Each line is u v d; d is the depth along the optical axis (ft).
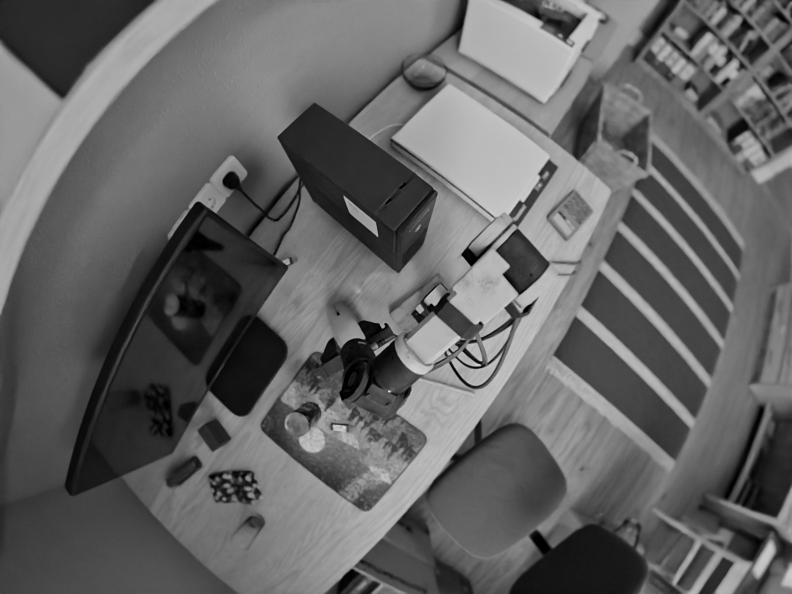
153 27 0.333
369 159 1.643
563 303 4.933
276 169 2.435
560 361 4.749
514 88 2.933
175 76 1.125
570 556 2.132
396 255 1.984
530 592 2.023
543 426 4.594
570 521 4.062
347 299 2.473
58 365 1.256
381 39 2.309
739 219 5.357
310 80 2.025
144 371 1.176
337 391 2.346
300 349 2.404
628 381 4.682
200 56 1.167
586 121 5.280
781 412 3.749
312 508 2.182
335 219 2.533
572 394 4.679
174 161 1.481
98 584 1.024
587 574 1.789
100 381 0.949
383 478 2.233
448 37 3.207
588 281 5.001
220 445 2.081
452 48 3.023
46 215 0.858
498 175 2.498
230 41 1.250
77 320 1.320
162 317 1.145
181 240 1.054
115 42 0.298
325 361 1.755
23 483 0.979
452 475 2.971
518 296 1.067
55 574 0.727
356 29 1.977
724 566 2.951
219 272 1.390
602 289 4.959
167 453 1.769
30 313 0.940
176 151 1.450
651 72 5.926
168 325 1.212
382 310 2.462
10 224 0.268
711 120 5.394
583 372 4.719
